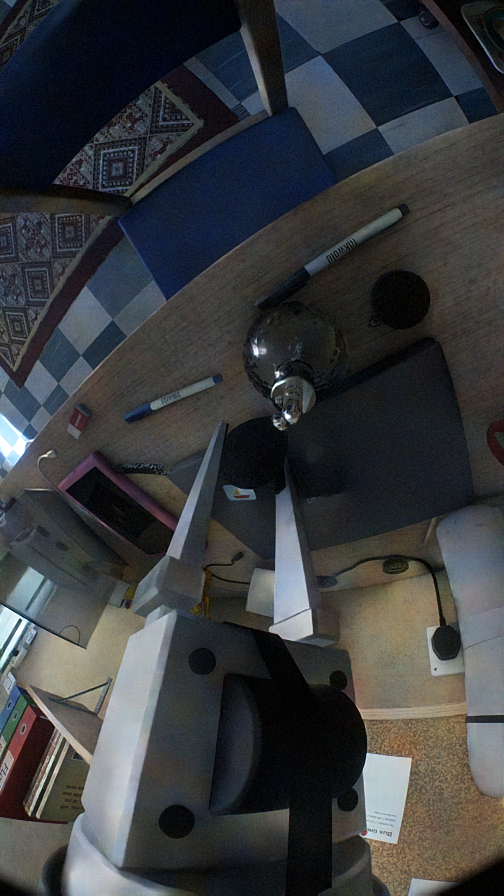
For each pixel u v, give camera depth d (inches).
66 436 15.02
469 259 5.66
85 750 10.49
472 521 10.20
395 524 11.90
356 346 8.43
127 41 3.29
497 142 3.20
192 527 3.38
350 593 19.55
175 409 11.82
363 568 16.83
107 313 40.51
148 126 21.88
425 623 13.94
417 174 4.73
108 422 13.33
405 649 13.41
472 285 6.07
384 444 9.34
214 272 8.00
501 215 4.48
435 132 15.87
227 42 13.50
